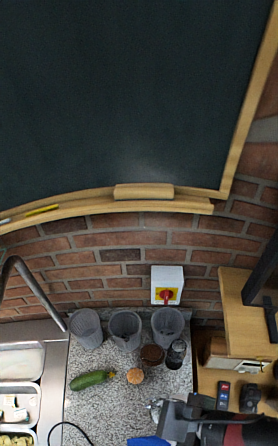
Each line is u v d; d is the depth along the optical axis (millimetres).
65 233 483
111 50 196
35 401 898
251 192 336
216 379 967
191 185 338
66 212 348
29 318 884
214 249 548
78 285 701
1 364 905
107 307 841
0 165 262
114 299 795
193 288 729
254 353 556
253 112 217
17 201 328
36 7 192
